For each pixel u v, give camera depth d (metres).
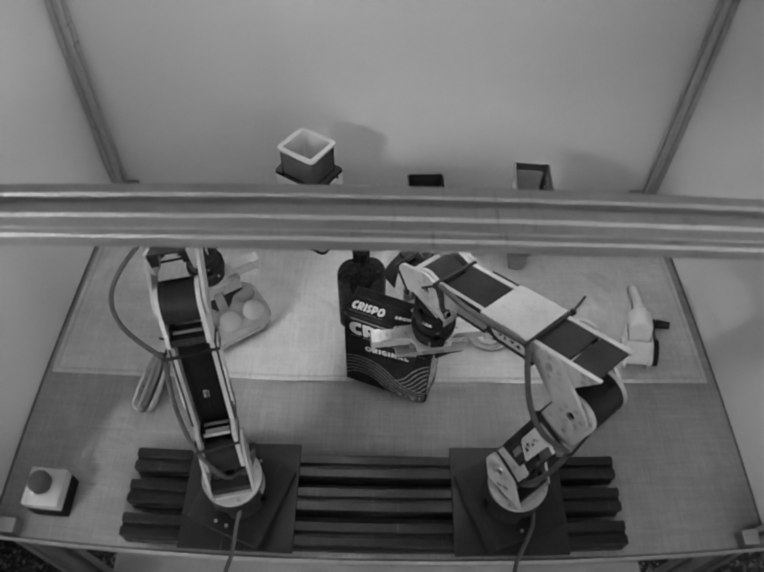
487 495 0.929
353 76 1.275
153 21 1.170
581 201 0.371
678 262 1.364
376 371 1.111
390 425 1.116
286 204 0.373
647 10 1.141
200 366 0.835
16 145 1.044
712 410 1.141
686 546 0.971
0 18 0.961
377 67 1.258
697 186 1.277
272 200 0.372
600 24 1.169
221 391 0.862
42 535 0.958
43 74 1.120
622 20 1.160
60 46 1.174
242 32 1.194
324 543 0.936
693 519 1.002
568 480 1.021
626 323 1.182
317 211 0.360
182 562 1.458
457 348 0.954
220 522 0.924
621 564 1.473
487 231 0.365
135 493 0.976
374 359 1.089
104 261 1.355
